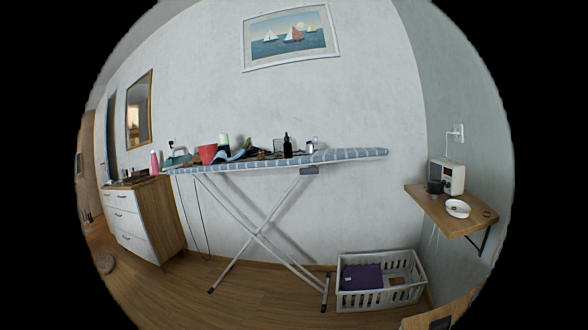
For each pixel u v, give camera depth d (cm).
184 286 114.8
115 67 135.4
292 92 111.9
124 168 166.7
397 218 113.6
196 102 127.1
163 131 139.7
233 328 81.2
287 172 123.1
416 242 113.6
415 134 100.8
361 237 121.6
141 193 114.4
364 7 87.2
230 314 92.9
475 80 36.6
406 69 93.0
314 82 107.8
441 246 78.0
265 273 135.9
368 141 108.5
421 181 105.4
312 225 127.1
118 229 130.8
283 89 112.6
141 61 133.2
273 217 132.0
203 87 123.4
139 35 106.8
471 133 50.7
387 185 111.1
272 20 102.0
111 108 159.9
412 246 114.8
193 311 90.3
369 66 98.3
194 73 122.7
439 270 74.2
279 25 102.2
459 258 55.9
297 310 96.7
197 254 158.2
